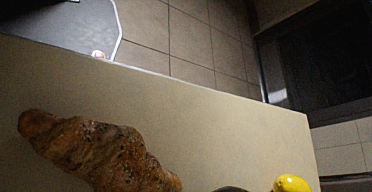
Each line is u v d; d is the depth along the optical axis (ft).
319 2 5.517
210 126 1.030
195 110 1.000
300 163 1.491
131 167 0.576
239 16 6.928
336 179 2.385
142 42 4.094
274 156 1.301
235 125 1.152
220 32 5.918
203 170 0.922
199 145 0.951
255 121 1.282
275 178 1.241
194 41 5.087
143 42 4.109
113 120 0.741
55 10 2.350
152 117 0.843
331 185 2.378
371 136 4.041
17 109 0.568
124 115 0.772
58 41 2.278
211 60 5.279
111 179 0.551
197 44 5.124
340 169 4.377
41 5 2.259
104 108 0.734
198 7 5.622
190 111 0.978
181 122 0.926
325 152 4.699
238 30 6.595
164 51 4.382
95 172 0.539
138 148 0.609
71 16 2.456
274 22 6.438
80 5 2.572
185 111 0.960
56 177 0.580
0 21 1.943
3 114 0.542
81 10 2.562
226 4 6.631
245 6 7.442
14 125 0.552
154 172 0.640
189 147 0.913
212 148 0.995
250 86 6.045
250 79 6.159
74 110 0.670
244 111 1.242
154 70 4.071
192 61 4.828
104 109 0.733
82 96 0.699
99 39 2.605
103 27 2.690
